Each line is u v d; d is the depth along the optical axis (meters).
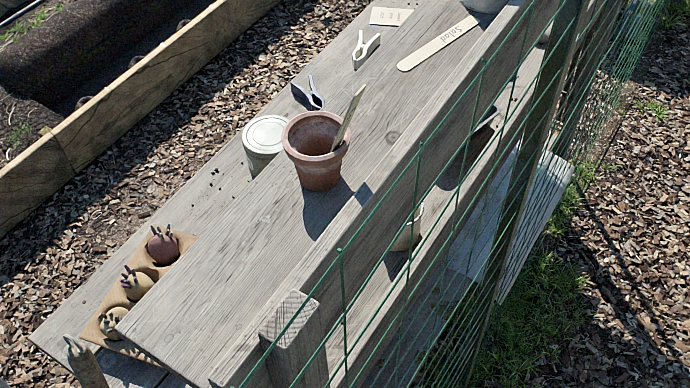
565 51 0.782
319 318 0.516
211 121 2.300
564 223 1.973
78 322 0.956
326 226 0.638
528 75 1.281
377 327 0.841
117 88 2.150
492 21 0.844
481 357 1.702
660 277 1.848
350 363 0.807
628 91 2.344
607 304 1.788
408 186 0.686
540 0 0.860
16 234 2.007
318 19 2.692
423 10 0.864
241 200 0.662
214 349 0.557
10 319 1.823
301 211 0.651
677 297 1.799
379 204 0.394
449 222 0.959
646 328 1.739
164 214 1.082
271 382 0.571
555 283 1.823
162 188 2.111
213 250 0.623
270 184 0.675
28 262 1.935
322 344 0.414
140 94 2.256
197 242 0.630
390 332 0.925
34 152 1.961
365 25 1.401
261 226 0.640
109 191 2.115
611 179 2.088
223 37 2.525
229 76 2.461
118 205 2.074
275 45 2.575
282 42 2.594
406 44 0.818
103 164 2.195
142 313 0.581
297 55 2.540
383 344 0.918
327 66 1.317
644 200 2.019
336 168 0.643
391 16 1.414
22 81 2.203
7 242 1.997
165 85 2.349
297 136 0.647
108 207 2.071
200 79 2.454
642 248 1.903
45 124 2.120
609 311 1.769
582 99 1.661
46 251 1.970
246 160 1.156
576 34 0.763
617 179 2.088
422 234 1.040
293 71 2.478
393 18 1.409
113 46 2.446
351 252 0.612
